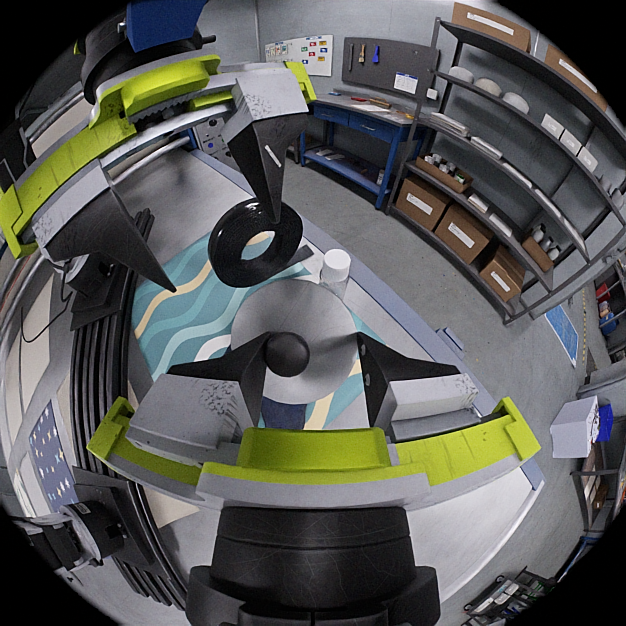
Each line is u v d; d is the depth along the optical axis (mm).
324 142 2098
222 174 485
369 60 899
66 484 131
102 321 268
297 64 67
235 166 804
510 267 1175
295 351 109
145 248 71
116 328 256
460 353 302
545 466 752
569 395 985
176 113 57
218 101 61
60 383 233
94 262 235
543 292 1133
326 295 132
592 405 547
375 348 105
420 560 143
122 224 57
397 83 974
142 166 515
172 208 427
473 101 690
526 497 160
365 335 125
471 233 1221
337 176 2027
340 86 1358
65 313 305
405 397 65
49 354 256
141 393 251
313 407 255
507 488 176
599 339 1201
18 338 256
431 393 66
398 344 290
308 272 337
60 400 216
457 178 1079
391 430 66
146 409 56
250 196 428
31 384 208
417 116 867
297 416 227
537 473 172
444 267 1529
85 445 171
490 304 1396
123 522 111
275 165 94
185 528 167
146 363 270
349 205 1800
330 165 1829
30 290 349
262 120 73
